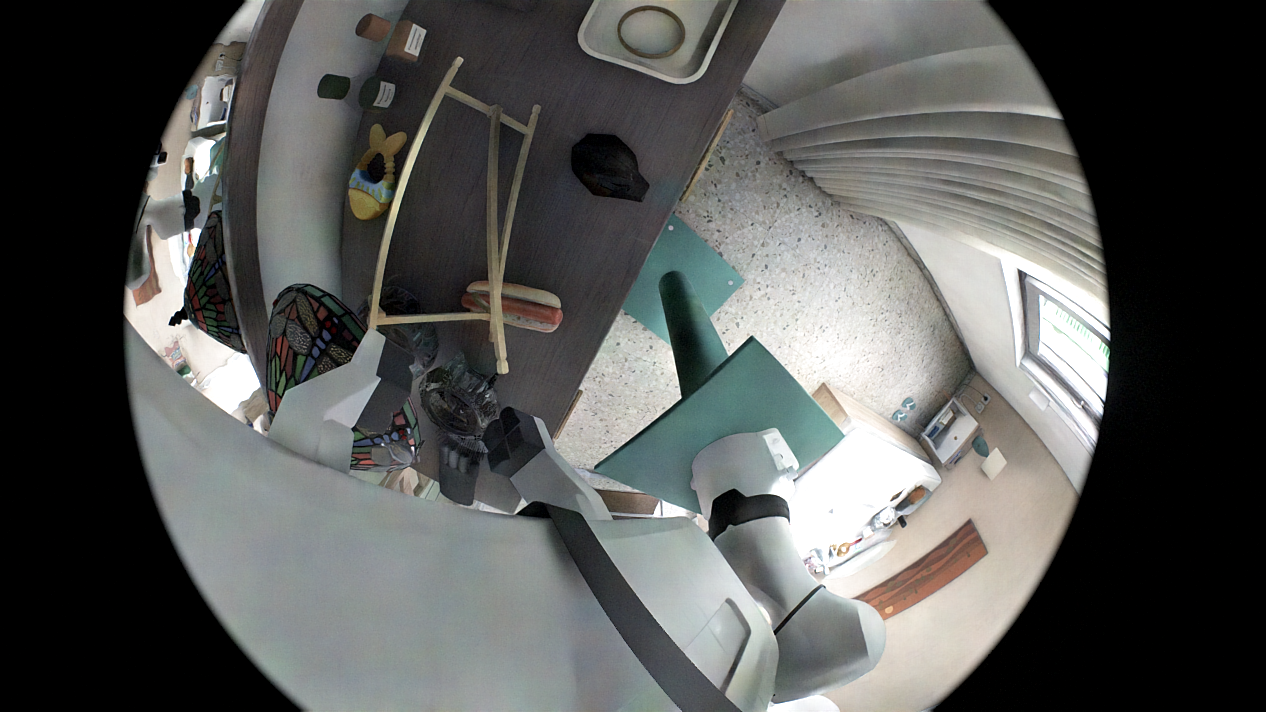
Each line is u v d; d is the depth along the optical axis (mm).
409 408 225
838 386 1431
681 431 407
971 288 653
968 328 944
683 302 879
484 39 196
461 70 213
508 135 254
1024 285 311
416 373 330
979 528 637
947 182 301
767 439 399
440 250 317
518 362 388
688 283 1056
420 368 331
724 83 217
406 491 777
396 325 290
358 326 188
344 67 152
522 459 83
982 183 195
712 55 188
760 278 1174
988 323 660
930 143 266
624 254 312
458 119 243
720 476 371
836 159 648
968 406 1245
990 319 621
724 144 932
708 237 1112
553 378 396
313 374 156
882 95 280
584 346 369
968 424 1048
